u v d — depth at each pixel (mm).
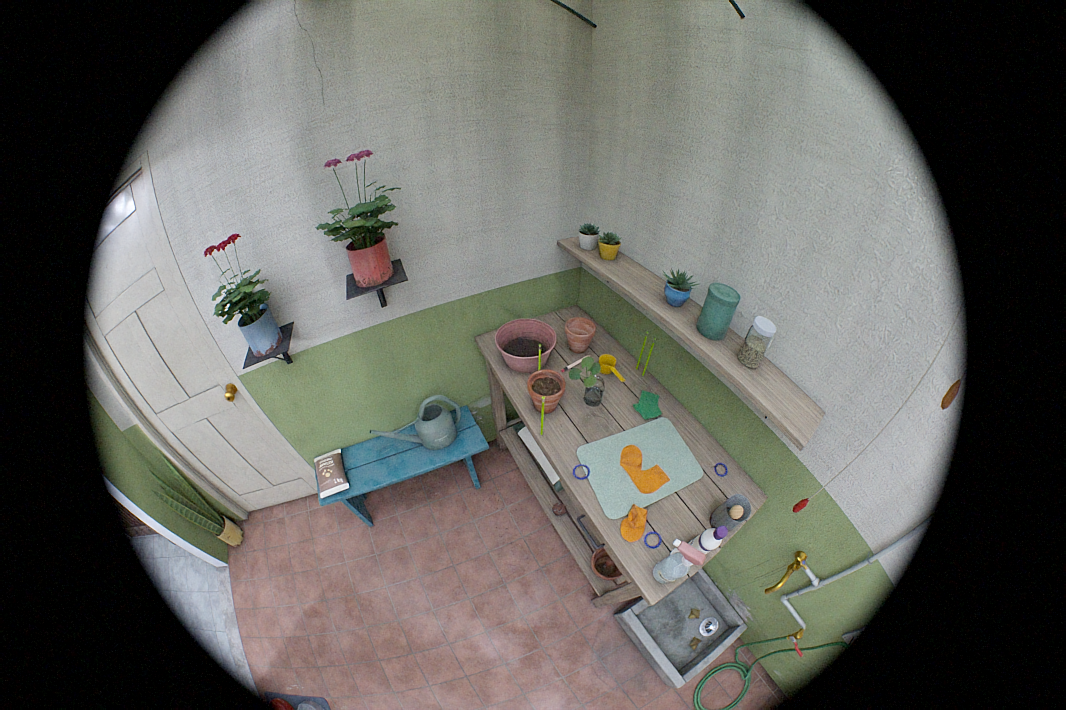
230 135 495
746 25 344
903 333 324
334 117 658
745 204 646
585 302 1538
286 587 1095
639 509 806
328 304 1008
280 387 1073
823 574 522
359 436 1443
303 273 896
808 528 617
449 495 1692
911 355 307
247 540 1242
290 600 1040
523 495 1701
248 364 786
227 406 1006
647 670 879
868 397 436
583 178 1184
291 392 1114
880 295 369
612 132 962
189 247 591
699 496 822
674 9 471
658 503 823
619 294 1282
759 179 576
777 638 598
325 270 934
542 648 1037
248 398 1008
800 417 560
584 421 1065
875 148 252
